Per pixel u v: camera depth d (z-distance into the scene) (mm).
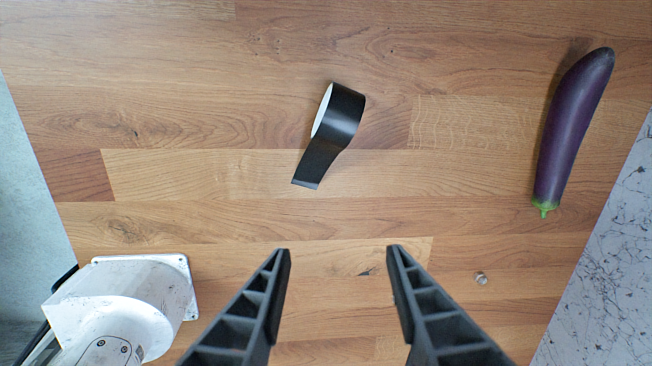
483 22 312
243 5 283
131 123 317
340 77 320
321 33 300
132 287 333
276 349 484
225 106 320
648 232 378
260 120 330
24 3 265
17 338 1375
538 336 542
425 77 329
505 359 56
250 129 332
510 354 556
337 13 294
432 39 313
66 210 349
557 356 514
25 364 1285
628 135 387
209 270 406
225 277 414
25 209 1242
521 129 367
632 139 390
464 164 379
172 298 359
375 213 396
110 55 289
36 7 267
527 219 427
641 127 384
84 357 270
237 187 360
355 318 474
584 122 326
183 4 278
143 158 333
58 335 331
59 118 307
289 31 296
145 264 371
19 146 1137
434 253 435
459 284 467
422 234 418
